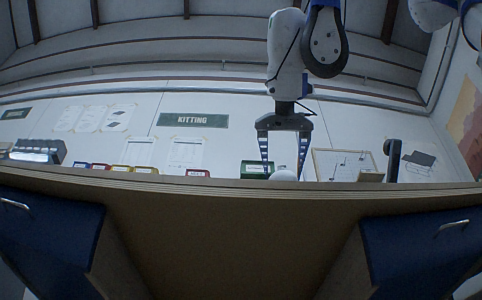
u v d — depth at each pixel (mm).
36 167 462
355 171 1505
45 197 467
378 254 449
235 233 535
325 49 454
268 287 706
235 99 1929
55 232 418
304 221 514
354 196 482
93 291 498
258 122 626
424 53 3342
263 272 646
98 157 1473
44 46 2818
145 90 1962
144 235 549
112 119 1713
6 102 1840
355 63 2575
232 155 1561
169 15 3154
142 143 1575
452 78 1699
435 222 496
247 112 1836
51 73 2077
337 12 445
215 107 1851
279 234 539
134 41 2606
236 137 1663
